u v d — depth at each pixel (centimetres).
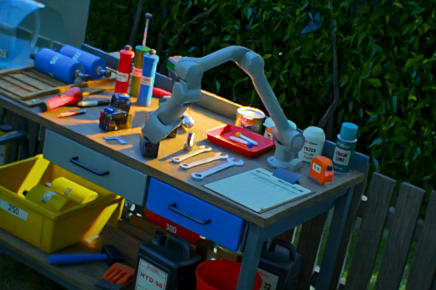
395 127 494.2
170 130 315.7
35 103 349.5
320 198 324.1
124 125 343.6
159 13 590.4
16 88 360.5
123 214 404.2
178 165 322.9
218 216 306.0
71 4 531.4
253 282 309.4
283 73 531.2
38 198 384.4
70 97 355.0
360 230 367.2
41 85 368.7
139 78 376.6
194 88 303.9
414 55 475.2
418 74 480.9
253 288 336.5
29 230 367.8
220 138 345.3
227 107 376.2
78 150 335.1
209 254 388.4
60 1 529.1
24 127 435.3
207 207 307.9
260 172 328.9
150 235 371.9
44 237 364.0
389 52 480.6
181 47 568.9
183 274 335.4
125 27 577.0
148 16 369.5
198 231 311.7
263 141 354.8
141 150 326.8
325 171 328.4
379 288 367.1
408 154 494.0
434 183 516.1
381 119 504.5
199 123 365.1
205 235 310.4
